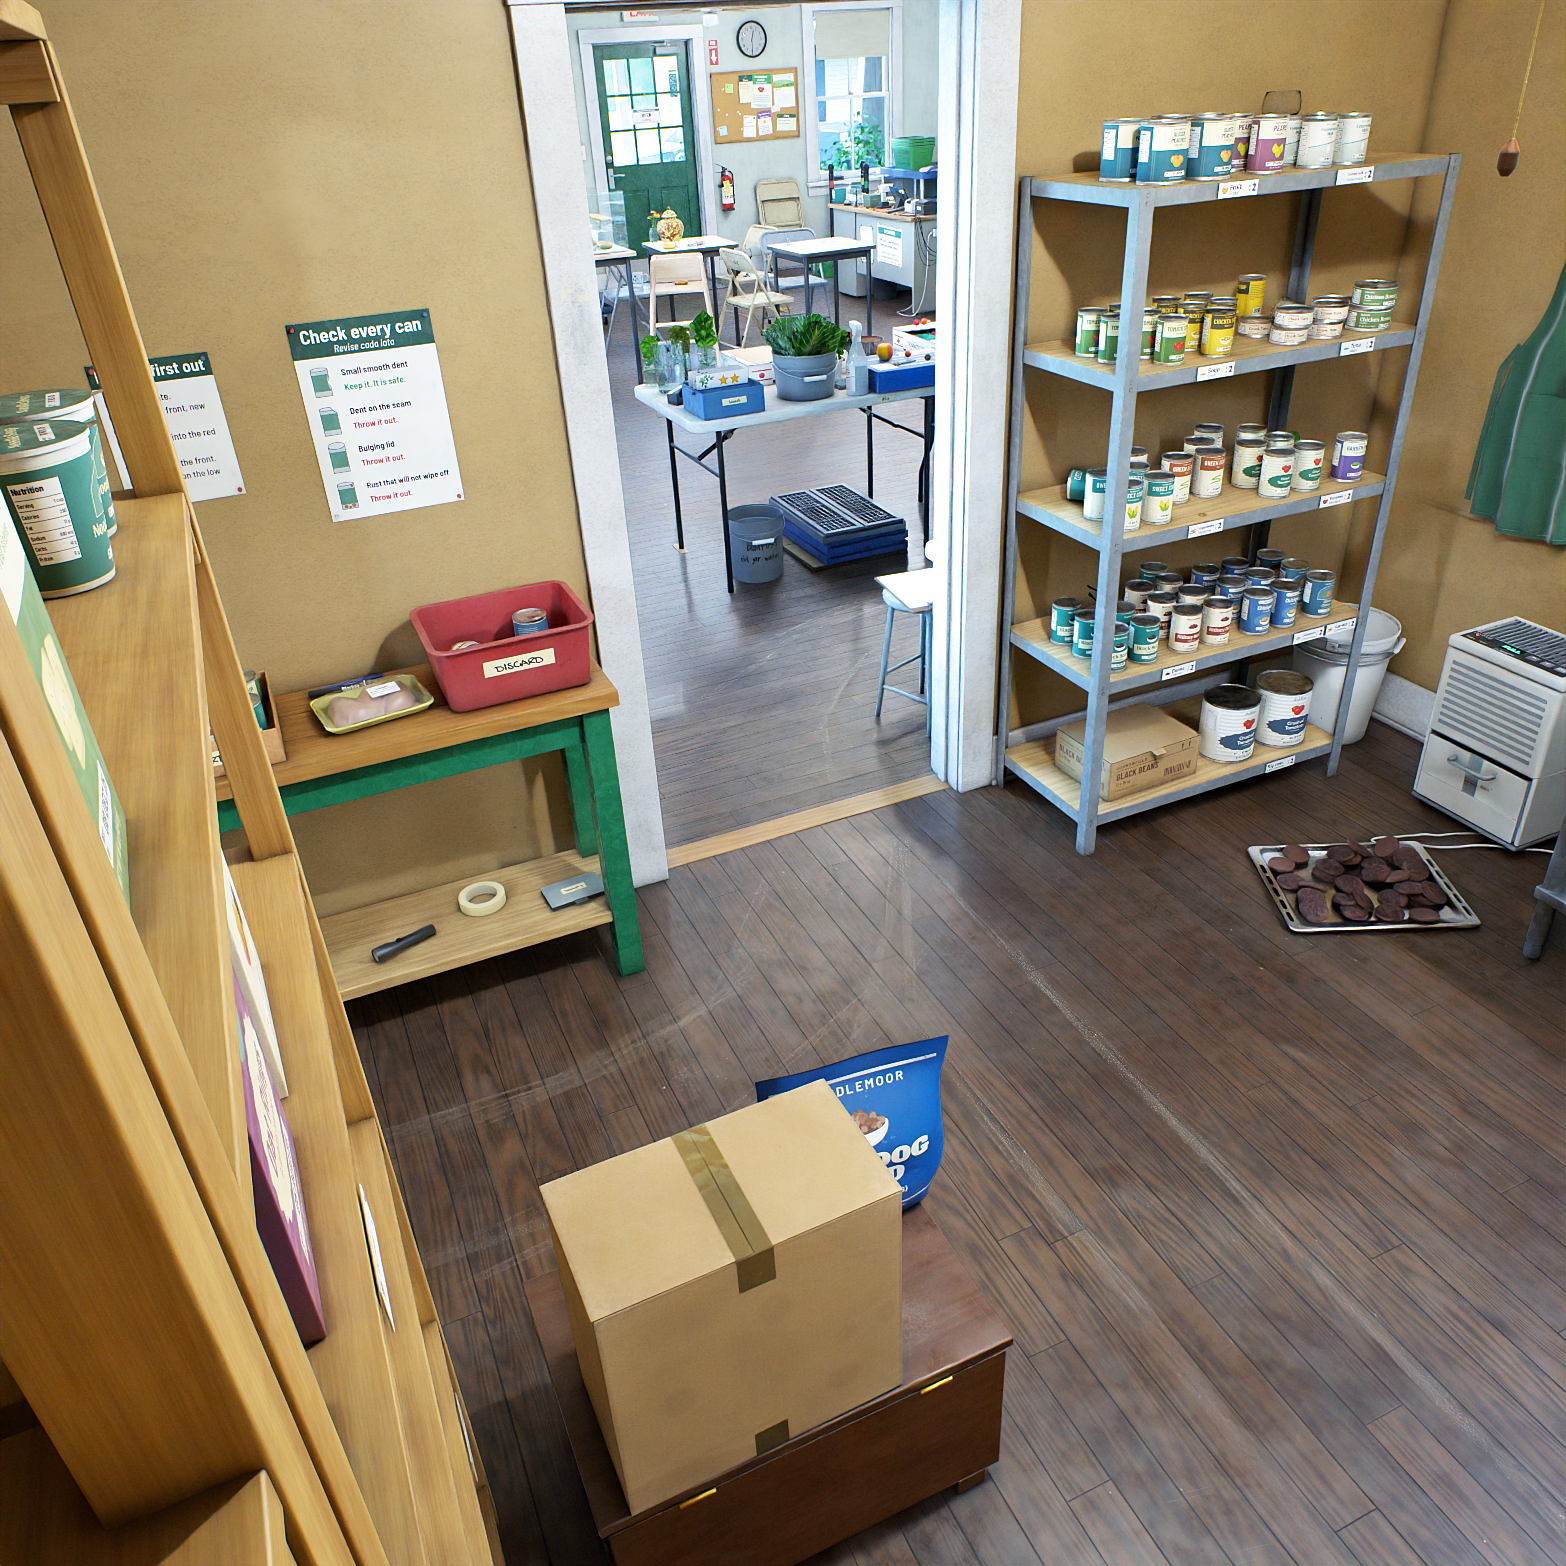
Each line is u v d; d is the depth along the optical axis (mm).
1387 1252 2256
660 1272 1436
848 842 3506
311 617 2696
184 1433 301
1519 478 3294
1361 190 3343
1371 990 2865
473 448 2678
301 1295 757
